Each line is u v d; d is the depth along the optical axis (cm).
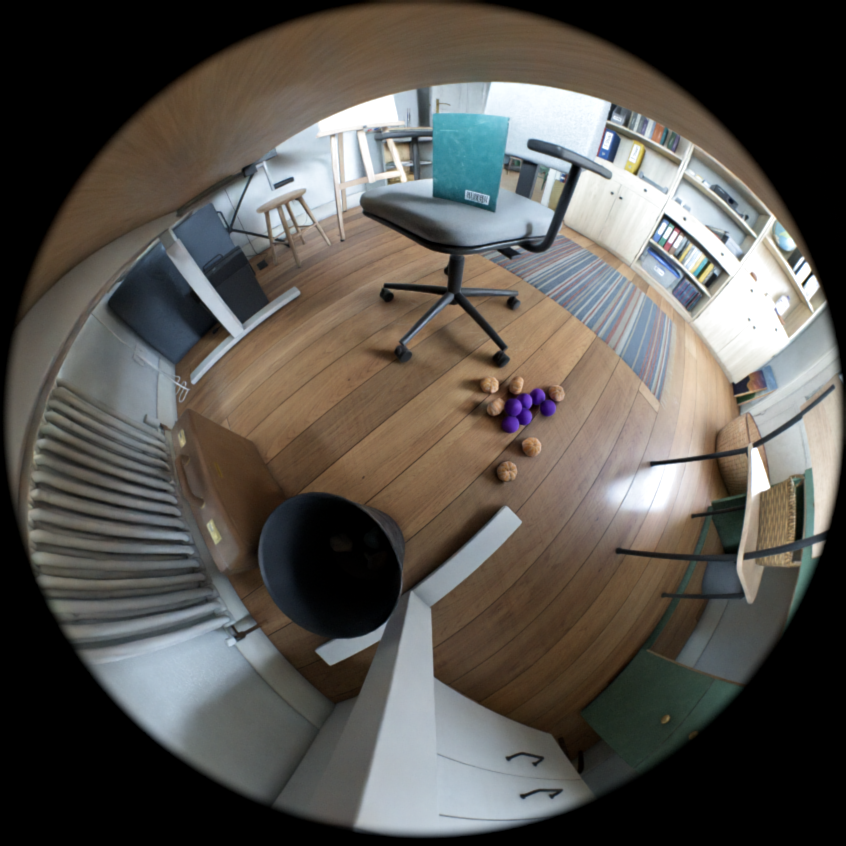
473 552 52.6
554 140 22.9
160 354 74.0
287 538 38.1
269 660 33.7
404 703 11.8
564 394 69.8
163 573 24.4
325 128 48.5
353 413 72.0
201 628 20.9
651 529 52.5
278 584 30.1
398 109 74.5
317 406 73.2
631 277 114.8
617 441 66.4
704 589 31.1
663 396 73.4
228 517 31.0
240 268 69.5
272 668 31.5
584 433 68.0
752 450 16.9
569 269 106.2
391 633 28.9
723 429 57.1
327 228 132.3
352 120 50.1
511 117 23.4
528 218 34.6
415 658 22.1
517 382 68.7
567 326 86.6
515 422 64.4
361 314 88.7
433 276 98.1
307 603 31.7
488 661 41.3
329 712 27.2
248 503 40.7
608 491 60.0
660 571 44.7
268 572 29.7
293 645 42.0
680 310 101.8
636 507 56.6
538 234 38.9
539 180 263.4
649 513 55.0
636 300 100.8
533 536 56.7
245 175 30.8
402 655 21.1
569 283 99.7
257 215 101.9
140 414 47.3
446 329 84.4
